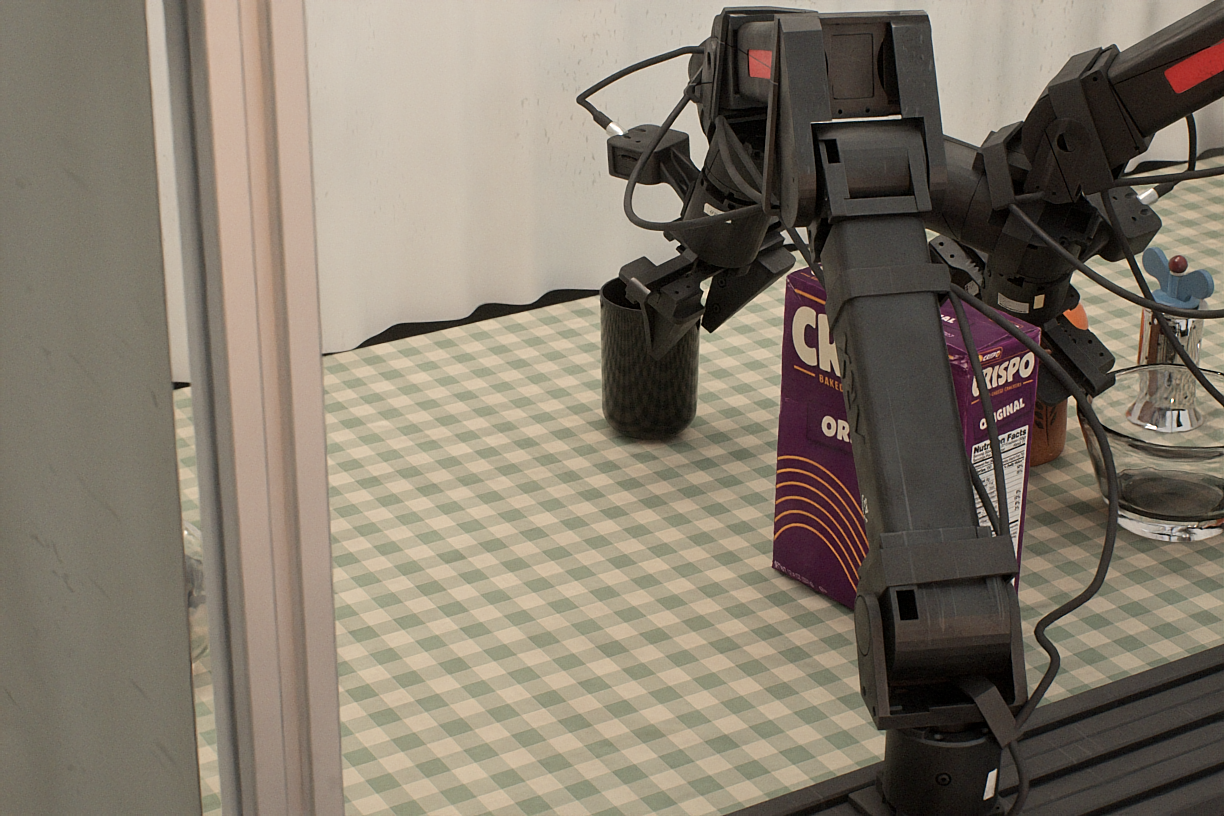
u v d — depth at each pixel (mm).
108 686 1125
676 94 2110
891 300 1372
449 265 2046
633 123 2084
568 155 2076
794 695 1543
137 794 1121
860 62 1432
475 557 1701
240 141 915
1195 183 2365
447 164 2009
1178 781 1394
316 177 1944
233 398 953
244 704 1012
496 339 2031
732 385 1952
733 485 1798
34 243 1065
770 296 2114
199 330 964
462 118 2001
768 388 1948
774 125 1435
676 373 1829
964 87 2251
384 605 1641
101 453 1055
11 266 1090
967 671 1317
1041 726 1441
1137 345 2024
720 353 2007
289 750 1039
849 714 1524
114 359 1013
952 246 1754
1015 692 1312
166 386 945
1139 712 1451
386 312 2043
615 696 1542
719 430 1880
